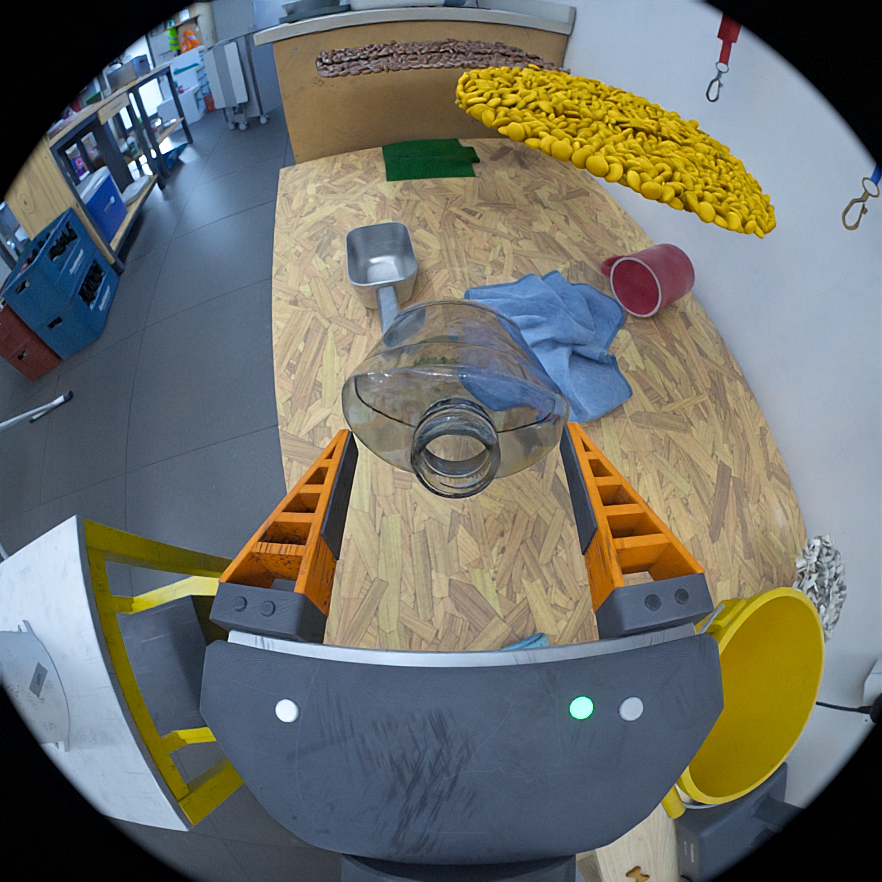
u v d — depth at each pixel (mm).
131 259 1242
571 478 127
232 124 1813
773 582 309
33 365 894
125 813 128
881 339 180
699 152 181
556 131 154
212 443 921
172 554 462
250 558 99
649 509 103
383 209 489
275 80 1627
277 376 373
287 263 439
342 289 422
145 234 1320
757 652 223
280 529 111
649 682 63
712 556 322
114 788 143
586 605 304
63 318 845
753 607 171
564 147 143
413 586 305
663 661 66
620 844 262
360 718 63
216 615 82
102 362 1011
